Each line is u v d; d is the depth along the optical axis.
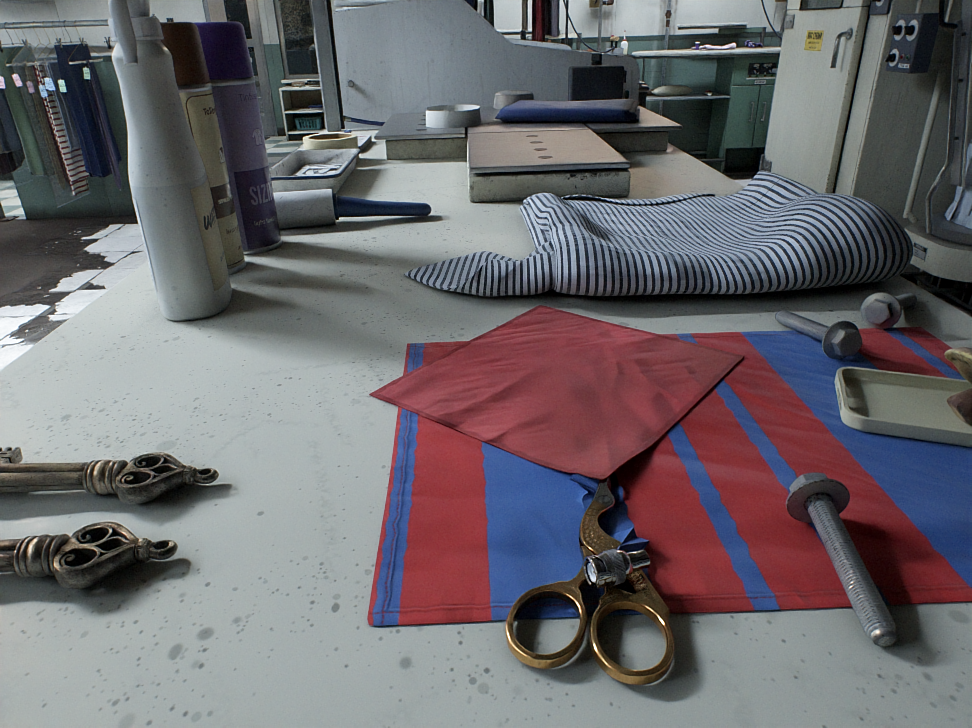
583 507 0.353
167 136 0.555
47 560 0.312
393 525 0.346
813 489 0.324
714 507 0.351
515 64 1.756
